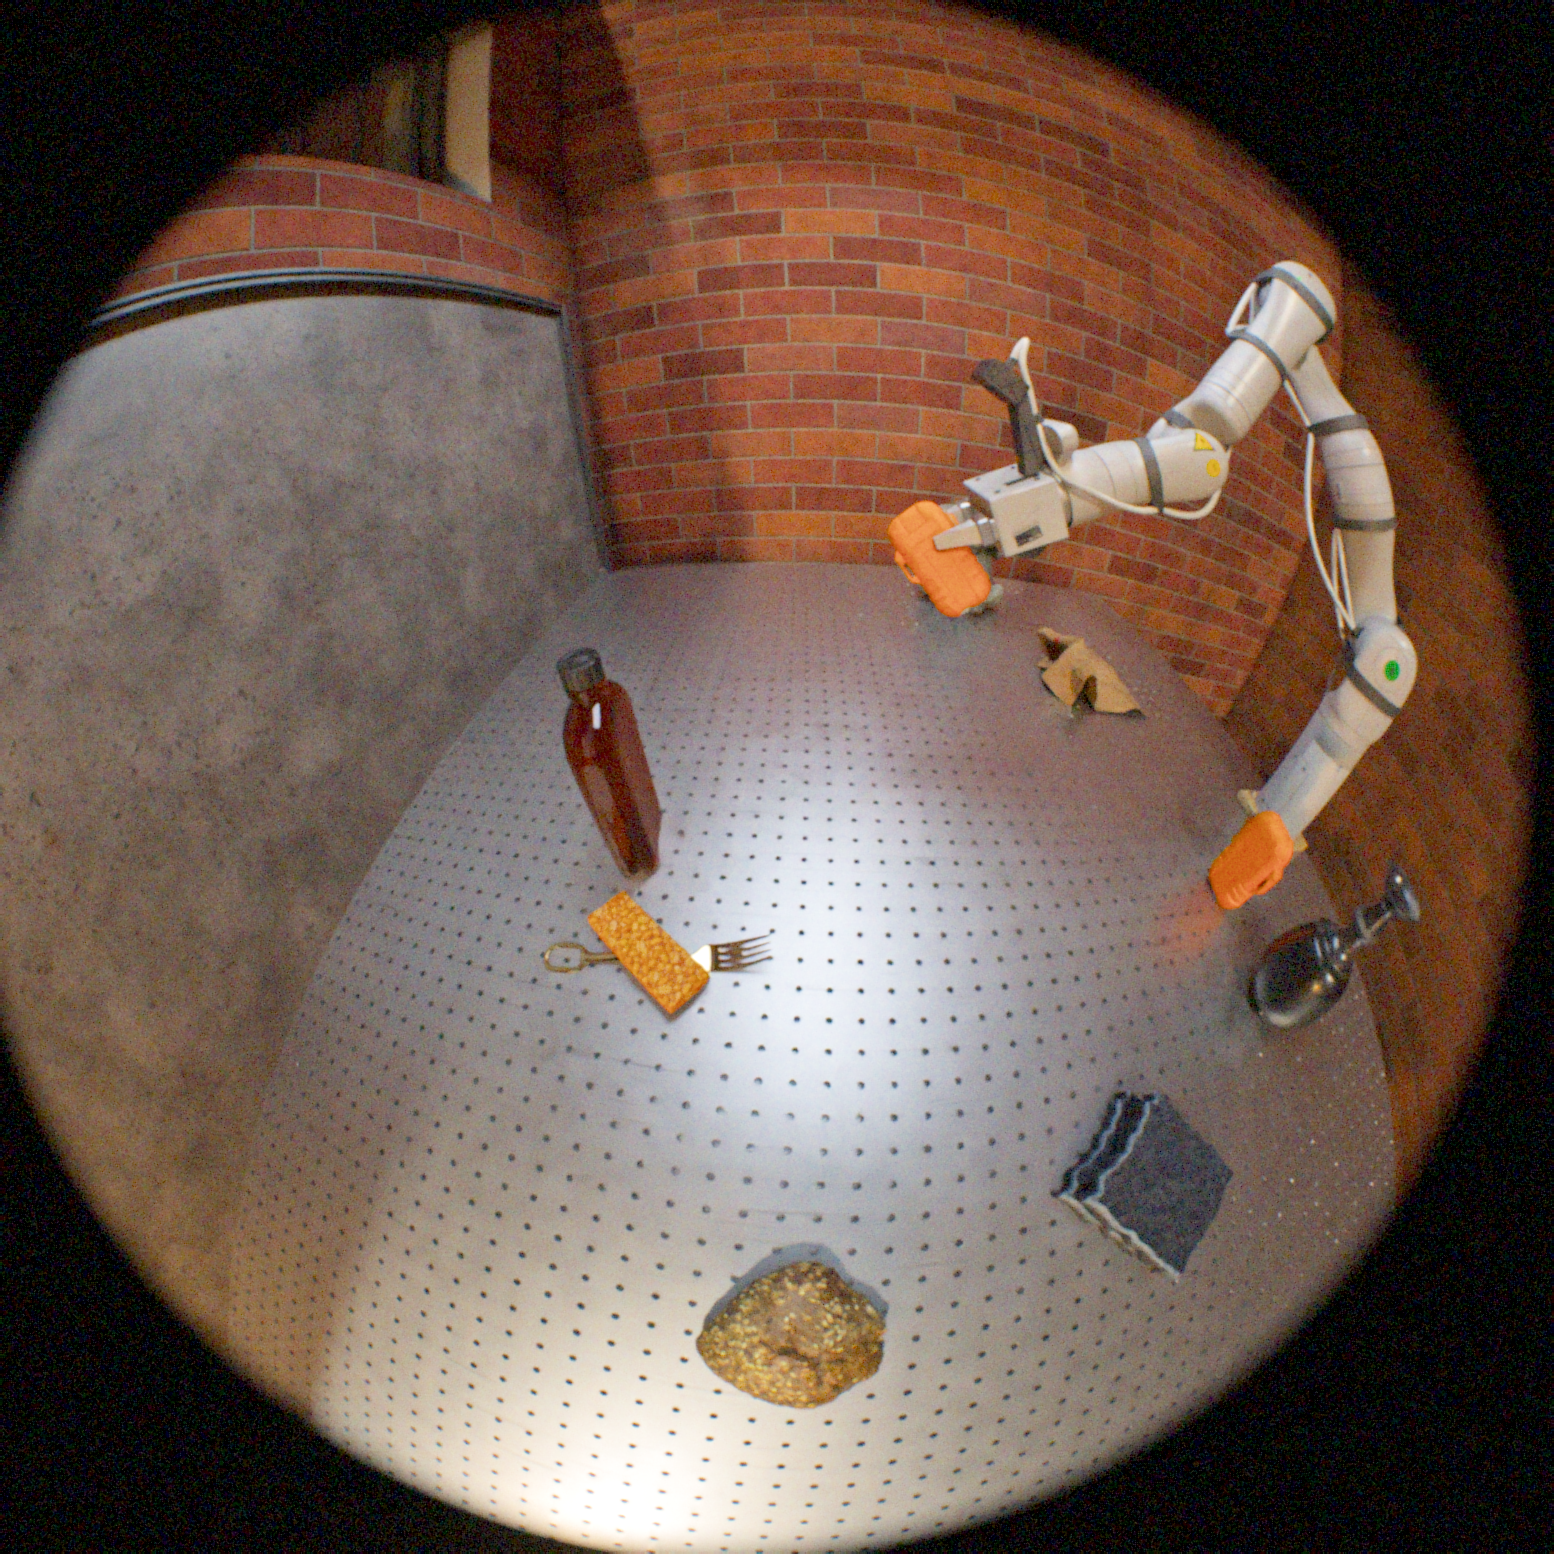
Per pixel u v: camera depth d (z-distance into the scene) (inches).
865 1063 10.89
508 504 24.75
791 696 23.61
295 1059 9.44
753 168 16.33
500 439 22.15
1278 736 35.25
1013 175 11.49
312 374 8.18
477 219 12.10
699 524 44.64
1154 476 9.76
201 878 7.70
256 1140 6.36
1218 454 7.75
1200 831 14.80
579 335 29.66
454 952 13.70
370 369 10.92
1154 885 13.44
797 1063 11.08
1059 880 14.42
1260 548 28.72
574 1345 4.60
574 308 27.25
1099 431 28.76
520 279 19.28
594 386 34.10
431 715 20.73
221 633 8.32
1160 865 14.02
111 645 3.85
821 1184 8.76
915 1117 9.53
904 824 17.08
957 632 28.41
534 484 27.16
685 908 15.05
